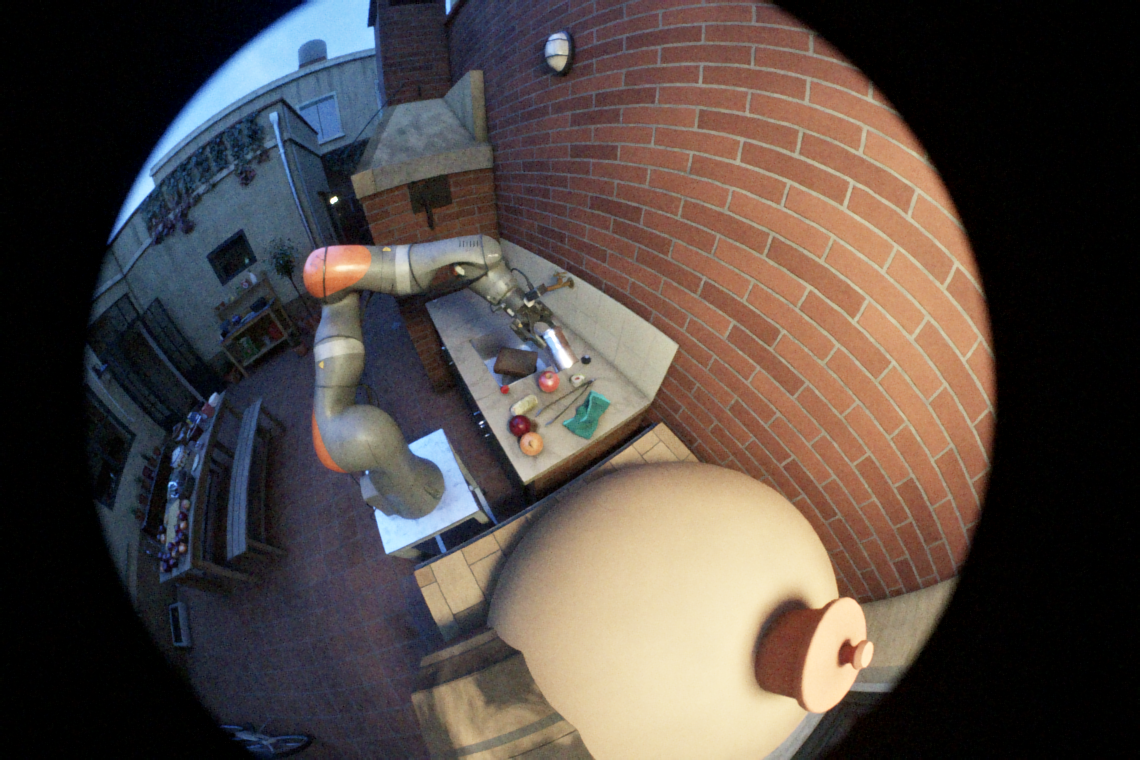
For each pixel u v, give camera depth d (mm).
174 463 643
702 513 343
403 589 1183
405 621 1051
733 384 623
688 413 837
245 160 891
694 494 392
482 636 368
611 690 184
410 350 2591
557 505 622
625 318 909
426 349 1813
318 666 687
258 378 2486
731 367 609
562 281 1057
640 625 236
